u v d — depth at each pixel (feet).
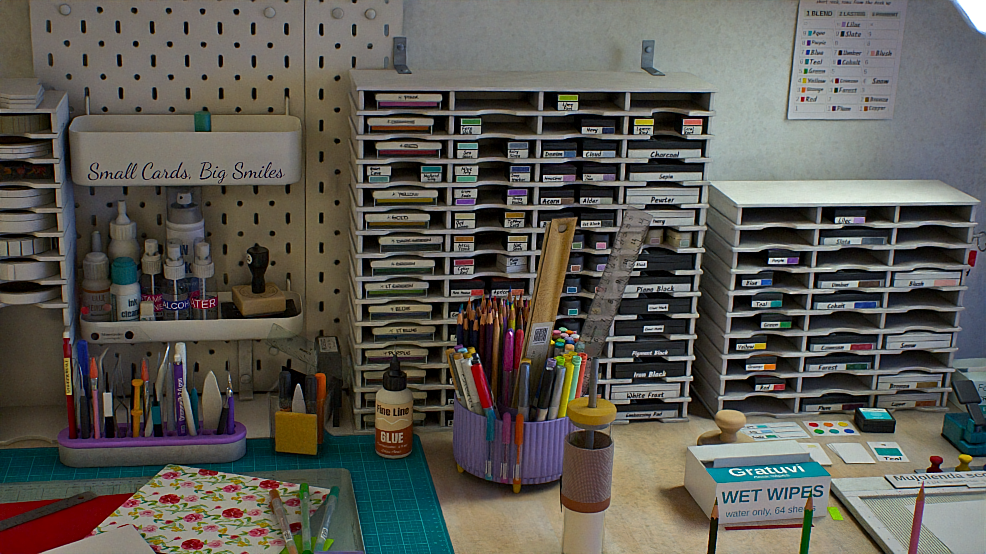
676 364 5.771
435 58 5.722
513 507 5.052
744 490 4.969
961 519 5.032
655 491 5.219
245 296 5.579
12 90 5.062
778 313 5.802
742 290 5.719
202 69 5.491
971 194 6.361
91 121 5.456
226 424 5.293
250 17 5.460
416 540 4.770
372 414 5.608
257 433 5.557
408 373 5.579
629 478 5.317
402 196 5.329
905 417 5.987
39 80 5.303
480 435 5.123
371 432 5.608
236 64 5.508
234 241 5.734
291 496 5.008
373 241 5.536
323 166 5.701
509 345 5.216
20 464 5.210
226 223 5.706
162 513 4.844
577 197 5.500
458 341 5.205
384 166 5.285
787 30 5.954
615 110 5.386
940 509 5.103
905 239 5.862
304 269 5.826
